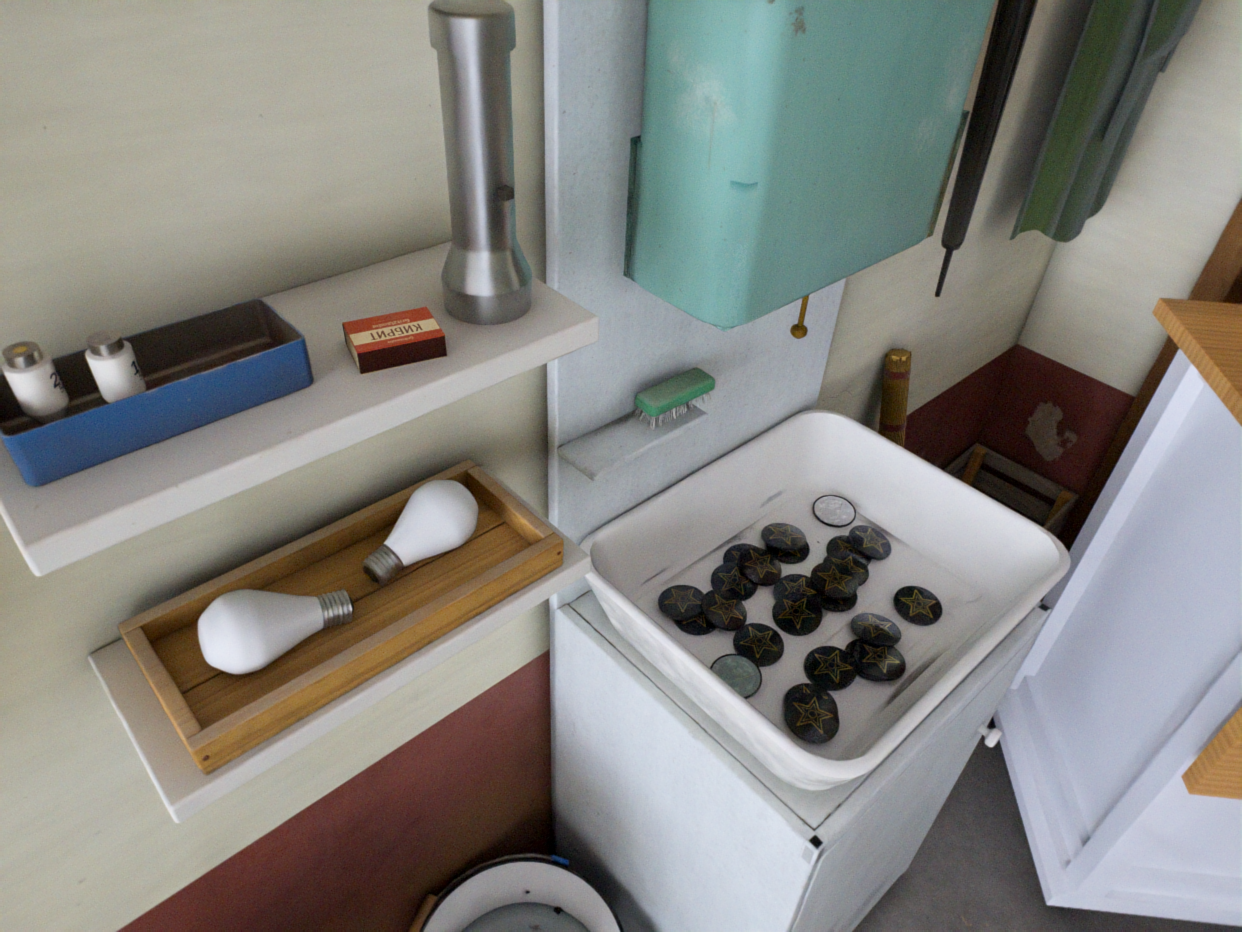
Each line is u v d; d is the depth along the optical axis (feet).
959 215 3.557
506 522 2.425
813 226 2.314
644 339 2.769
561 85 2.049
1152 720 4.070
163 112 1.576
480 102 1.572
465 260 1.772
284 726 1.903
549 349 1.831
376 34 1.768
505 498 2.393
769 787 2.728
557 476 2.828
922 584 3.417
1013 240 4.681
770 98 1.944
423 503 2.214
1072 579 4.767
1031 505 5.954
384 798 3.243
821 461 3.822
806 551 3.498
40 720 2.052
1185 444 4.016
